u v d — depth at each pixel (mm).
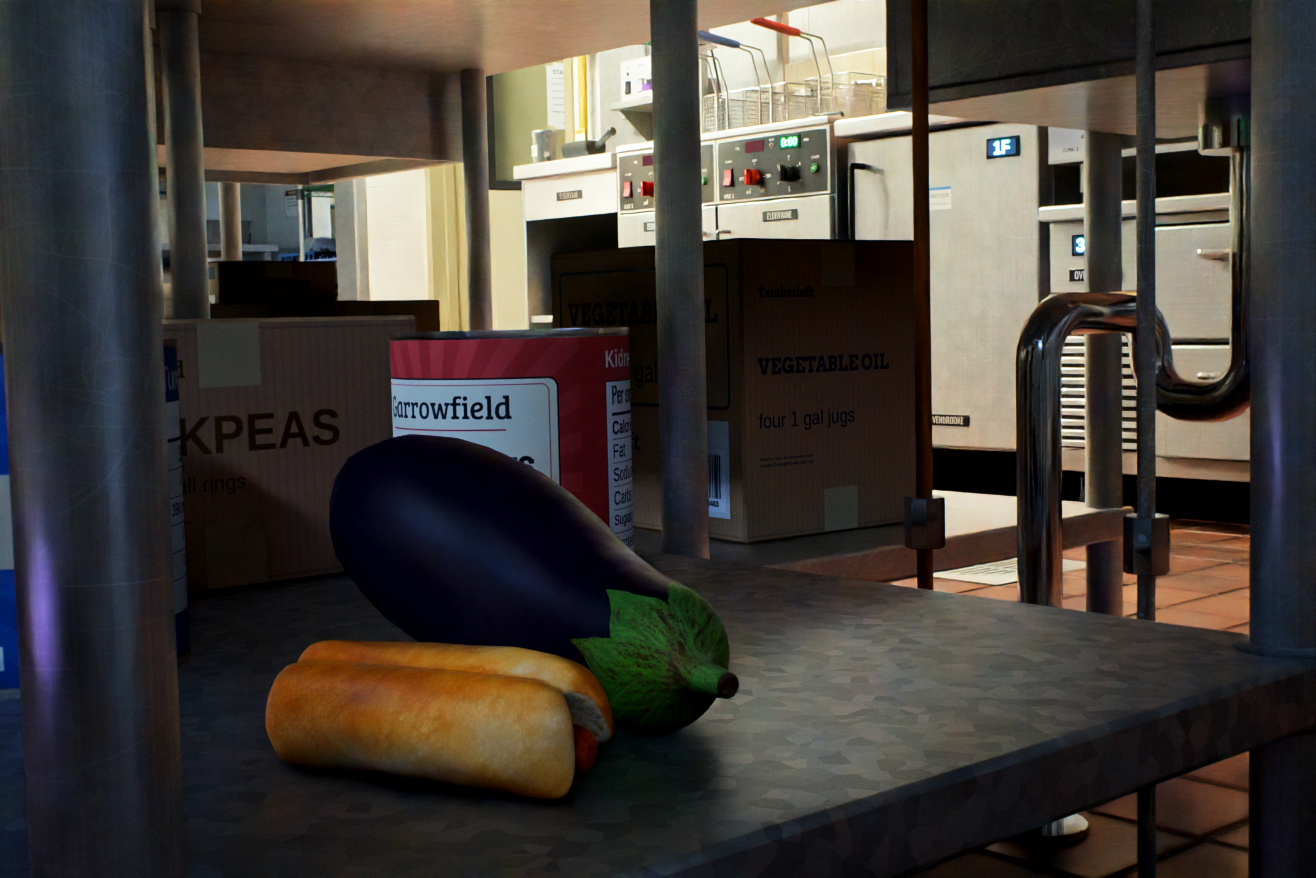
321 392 1204
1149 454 1142
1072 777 715
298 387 1190
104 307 429
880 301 1729
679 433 1430
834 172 3954
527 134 7186
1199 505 3722
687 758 693
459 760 630
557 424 1024
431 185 6824
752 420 1629
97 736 435
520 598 762
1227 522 3420
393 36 2410
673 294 1422
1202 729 784
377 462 846
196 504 1139
